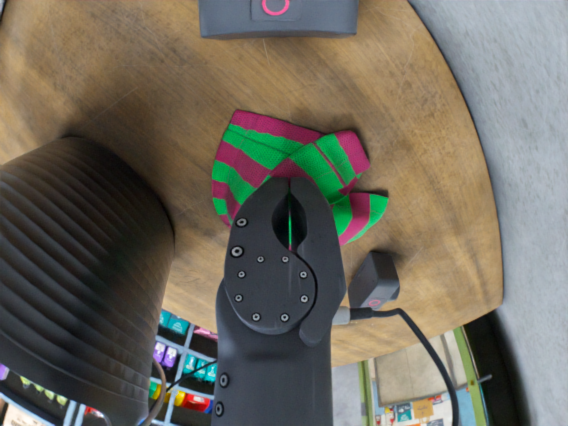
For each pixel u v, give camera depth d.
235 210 0.217
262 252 0.120
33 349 0.064
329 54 0.151
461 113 0.164
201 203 0.255
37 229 0.101
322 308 0.097
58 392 0.063
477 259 0.294
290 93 0.174
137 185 0.214
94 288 0.126
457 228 0.254
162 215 0.245
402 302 0.377
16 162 0.117
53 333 0.081
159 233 0.232
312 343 0.089
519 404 0.447
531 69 0.062
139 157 0.219
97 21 0.122
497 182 0.205
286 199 0.161
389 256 0.279
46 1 0.088
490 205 0.226
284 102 0.180
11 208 0.089
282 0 0.092
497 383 0.722
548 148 0.084
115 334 0.129
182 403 1.623
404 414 2.146
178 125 0.196
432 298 0.370
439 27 0.119
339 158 0.188
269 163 0.193
